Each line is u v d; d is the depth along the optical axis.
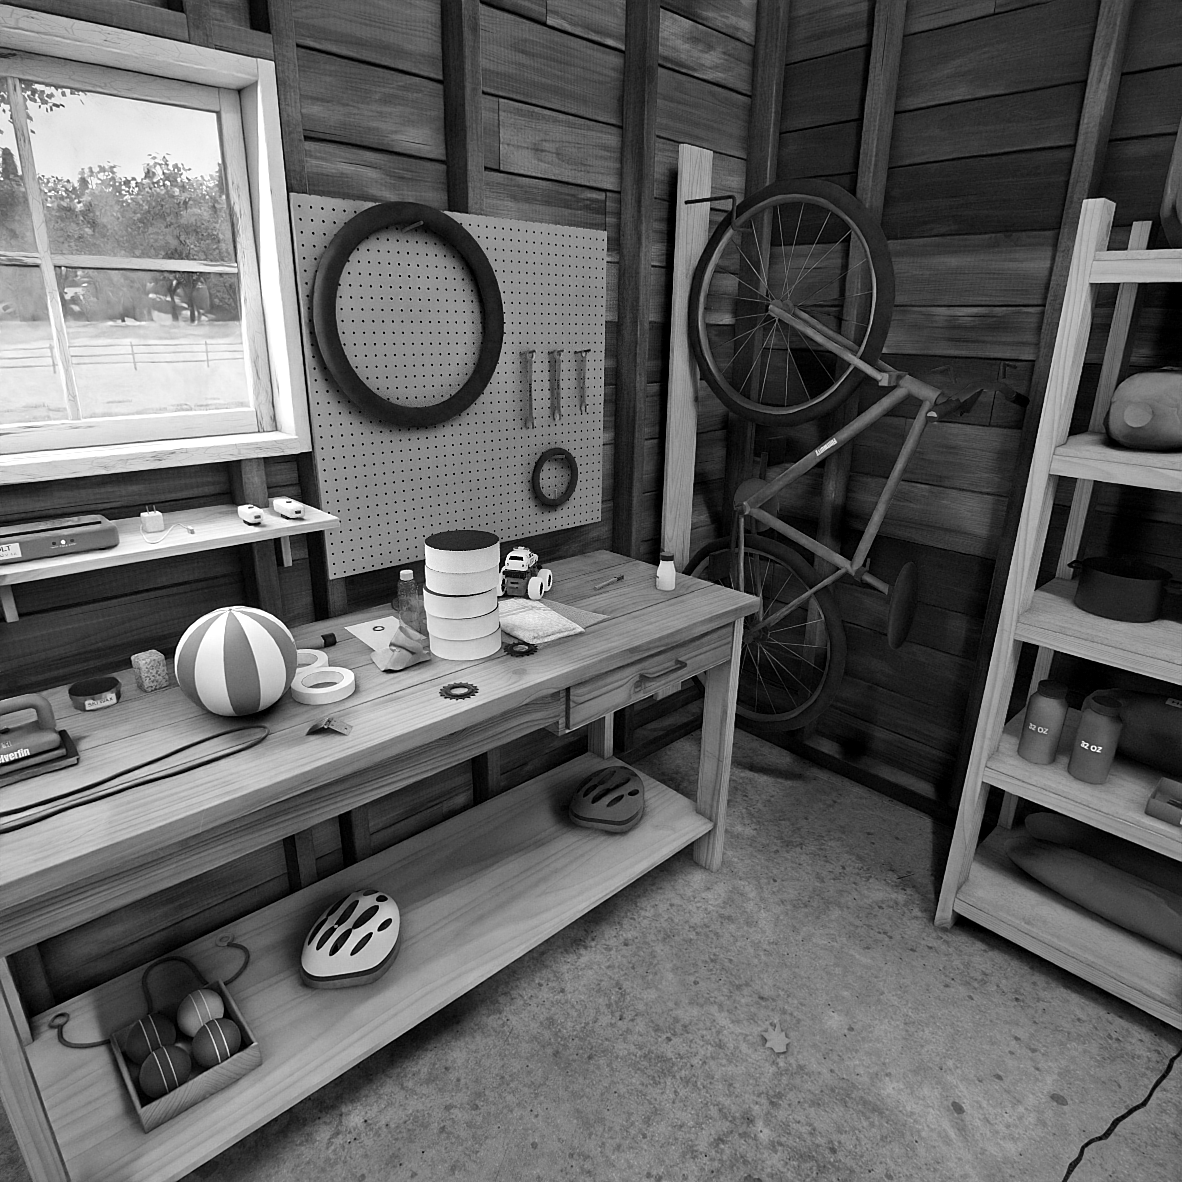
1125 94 1.884
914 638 2.630
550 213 2.142
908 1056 1.747
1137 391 1.584
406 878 2.038
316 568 1.881
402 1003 1.659
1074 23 1.925
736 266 2.744
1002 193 2.137
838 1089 1.669
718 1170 1.502
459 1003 1.874
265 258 1.623
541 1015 1.845
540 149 2.064
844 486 2.666
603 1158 1.522
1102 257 1.521
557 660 1.661
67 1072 1.480
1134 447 1.653
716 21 2.380
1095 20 1.892
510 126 1.984
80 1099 1.428
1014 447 2.264
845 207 1.996
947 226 2.263
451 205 1.908
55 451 1.473
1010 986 1.938
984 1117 1.607
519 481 2.166
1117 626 1.735
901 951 2.049
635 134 2.201
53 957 1.721
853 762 2.822
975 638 2.474
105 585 1.609
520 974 1.962
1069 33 1.938
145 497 1.619
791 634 3.007
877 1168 1.506
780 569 2.978
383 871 2.063
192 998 1.543
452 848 2.159
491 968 1.756
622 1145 1.547
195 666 1.282
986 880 2.116
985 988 1.932
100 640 1.629
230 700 1.303
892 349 2.468
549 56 2.011
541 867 2.089
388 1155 1.519
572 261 2.096
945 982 1.950
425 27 1.767
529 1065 1.717
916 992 1.920
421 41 1.769
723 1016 1.849
